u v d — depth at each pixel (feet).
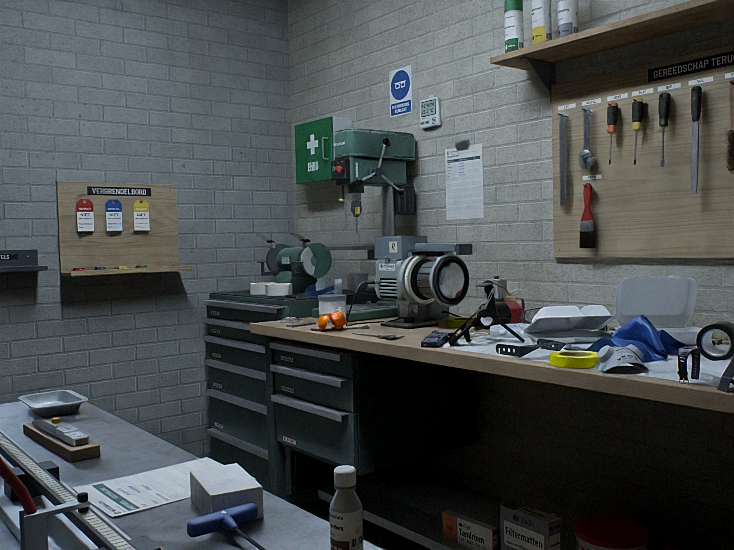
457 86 9.806
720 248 7.064
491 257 9.474
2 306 10.199
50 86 10.538
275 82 12.868
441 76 10.035
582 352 5.971
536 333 7.426
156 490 3.291
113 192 11.065
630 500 8.042
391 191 10.228
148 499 3.177
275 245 12.084
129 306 11.320
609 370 5.563
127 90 11.235
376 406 8.379
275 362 9.470
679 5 6.658
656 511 7.801
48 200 10.551
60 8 10.603
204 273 12.093
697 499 7.435
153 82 11.489
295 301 10.122
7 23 10.170
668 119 7.417
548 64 8.512
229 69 12.306
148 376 11.530
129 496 3.221
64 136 10.671
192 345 11.985
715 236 7.096
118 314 11.215
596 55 8.111
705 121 7.120
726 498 7.200
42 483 2.907
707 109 7.099
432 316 9.336
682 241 7.362
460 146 9.744
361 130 9.693
